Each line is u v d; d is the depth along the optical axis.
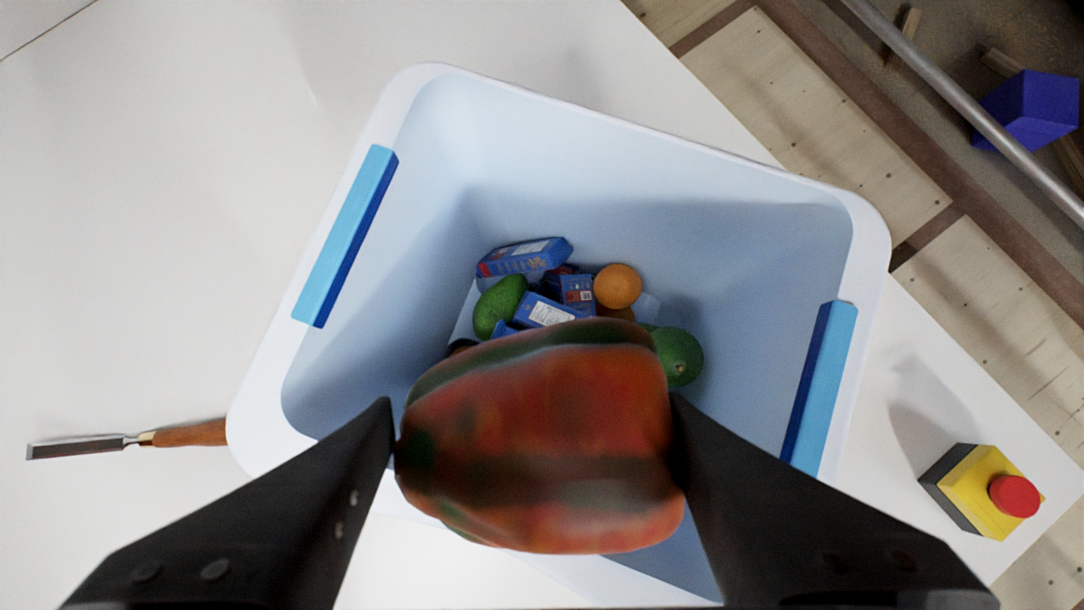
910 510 0.589
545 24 0.738
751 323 0.420
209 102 0.727
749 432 0.352
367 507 0.139
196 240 0.684
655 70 0.718
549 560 0.278
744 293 0.462
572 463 0.137
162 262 0.678
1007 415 0.607
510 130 0.386
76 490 0.620
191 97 0.730
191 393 0.641
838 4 1.682
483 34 0.738
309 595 0.103
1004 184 1.536
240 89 0.730
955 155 1.559
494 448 0.142
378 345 0.414
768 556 0.098
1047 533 1.331
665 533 0.147
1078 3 1.637
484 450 0.142
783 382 0.330
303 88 0.728
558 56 0.727
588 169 0.399
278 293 0.665
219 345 0.653
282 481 0.121
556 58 0.726
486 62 0.728
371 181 0.325
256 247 0.679
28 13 0.730
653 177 0.375
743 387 0.389
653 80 0.714
